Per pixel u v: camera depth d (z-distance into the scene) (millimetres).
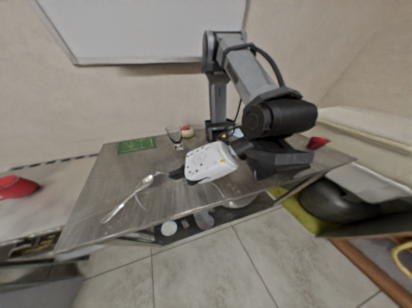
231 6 461
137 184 422
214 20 476
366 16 642
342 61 813
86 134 672
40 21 371
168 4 413
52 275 822
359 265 781
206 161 242
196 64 577
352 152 725
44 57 426
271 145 187
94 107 585
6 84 447
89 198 382
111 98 578
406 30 638
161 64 538
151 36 458
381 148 617
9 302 493
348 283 764
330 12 580
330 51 732
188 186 411
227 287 761
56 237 446
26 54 409
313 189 1014
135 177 449
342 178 812
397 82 707
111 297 739
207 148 271
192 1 424
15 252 417
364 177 710
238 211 1001
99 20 396
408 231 521
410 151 533
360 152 693
